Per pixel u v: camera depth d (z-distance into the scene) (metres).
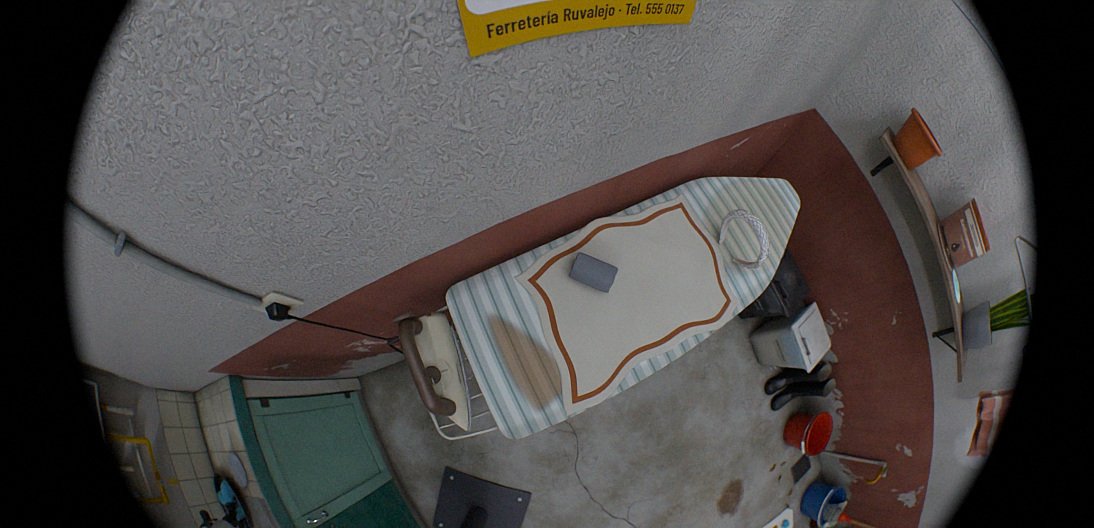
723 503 0.926
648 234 0.611
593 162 0.449
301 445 0.600
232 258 0.204
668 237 0.608
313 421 0.741
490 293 0.568
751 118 0.545
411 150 0.261
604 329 0.538
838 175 0.688
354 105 0.181
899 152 0.327
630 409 1.201
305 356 0.615
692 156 0.604
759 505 0.870
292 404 0.675
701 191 0.655
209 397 0.372
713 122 0.490
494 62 0.215
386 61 0.164
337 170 0.226
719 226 0.618
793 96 0.519
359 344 0.745
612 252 0.597
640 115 0.380
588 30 0.217
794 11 0.227
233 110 0.103
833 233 0.796
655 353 0.516
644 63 0.283
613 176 0.526
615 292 0.565
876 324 0.606
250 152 0.141
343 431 0.881
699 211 0.634
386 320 0.663
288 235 0.248
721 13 0.228
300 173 0.198
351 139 0.207
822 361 0.961
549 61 0.238
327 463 0.666
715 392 1.203
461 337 0.535
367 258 0.385
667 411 1.185
